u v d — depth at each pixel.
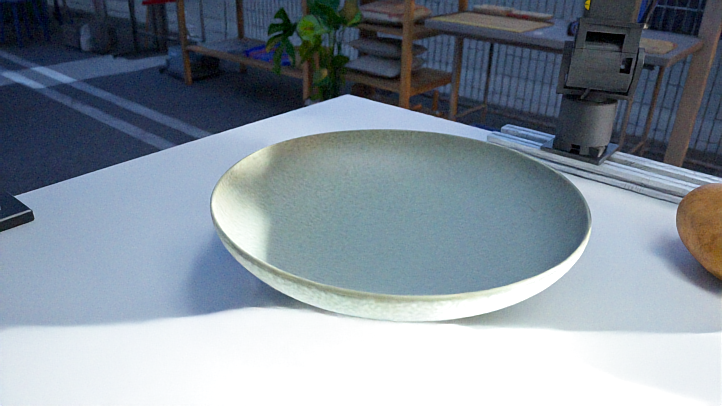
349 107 0.853
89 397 0.327
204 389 0.336
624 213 0.558
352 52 5.593
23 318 0.389
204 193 0.575
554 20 2.850
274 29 2.542
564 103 0.627
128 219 0.522
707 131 3.681
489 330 0.392
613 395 0.338
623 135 2.377
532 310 0.413
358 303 0.304
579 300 0.425
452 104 2.935
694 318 0.408
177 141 3.258
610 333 0.391
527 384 0.346
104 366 0.350
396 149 0.542
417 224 0.479
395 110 0.845
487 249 0.433
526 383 0.346
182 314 0.399
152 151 3.110
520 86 4.575
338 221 0.476
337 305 0.311
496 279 0.385
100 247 0.476
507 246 0.428
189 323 0.390
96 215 0.527
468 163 0.521
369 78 3.233
